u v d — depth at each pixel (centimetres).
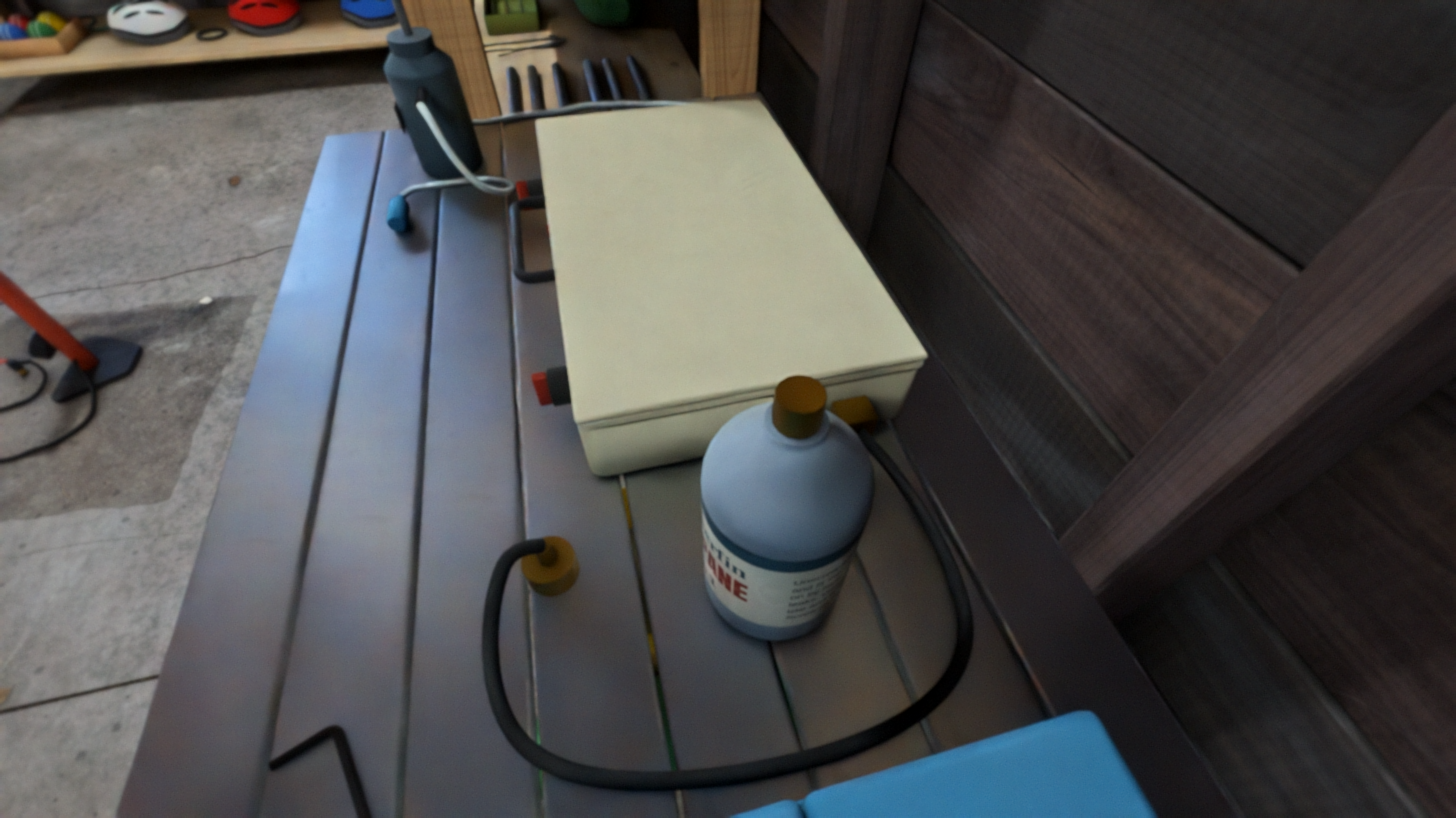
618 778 34.9
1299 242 37.8
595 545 45.1
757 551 31.4
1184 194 44.5
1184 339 46.6
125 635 114.0
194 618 41.4
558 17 161.5
